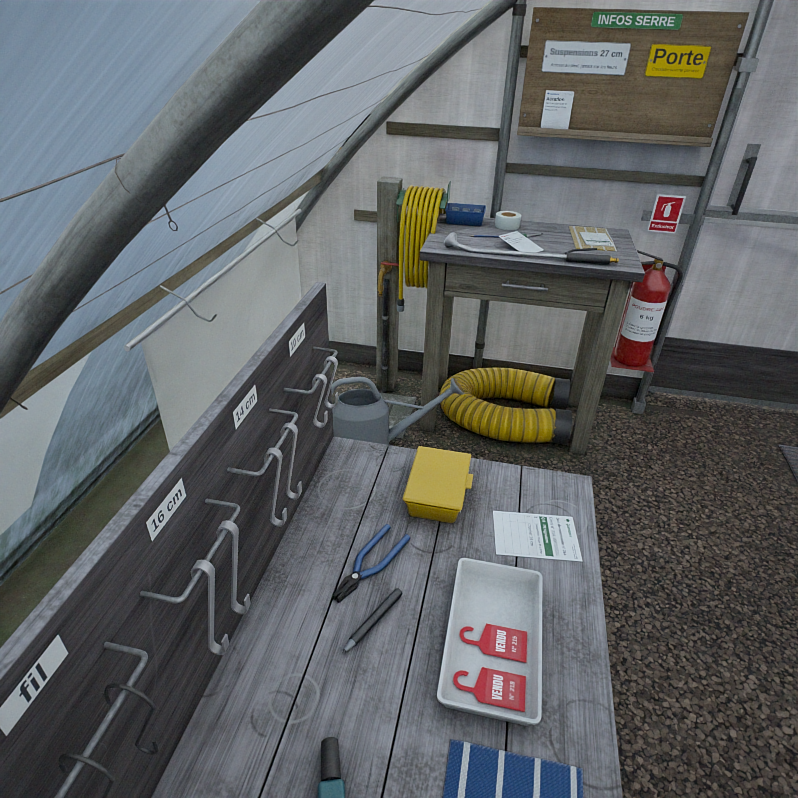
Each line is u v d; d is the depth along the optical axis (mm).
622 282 2066
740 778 1457
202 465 687
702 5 1995
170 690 687
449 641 825
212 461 711
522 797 684
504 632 862
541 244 2216
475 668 818
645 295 2370
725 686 1657
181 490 646
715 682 1666
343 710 767
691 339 2703
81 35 339
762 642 1776
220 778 696
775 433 2677
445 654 805
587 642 858
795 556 2065
